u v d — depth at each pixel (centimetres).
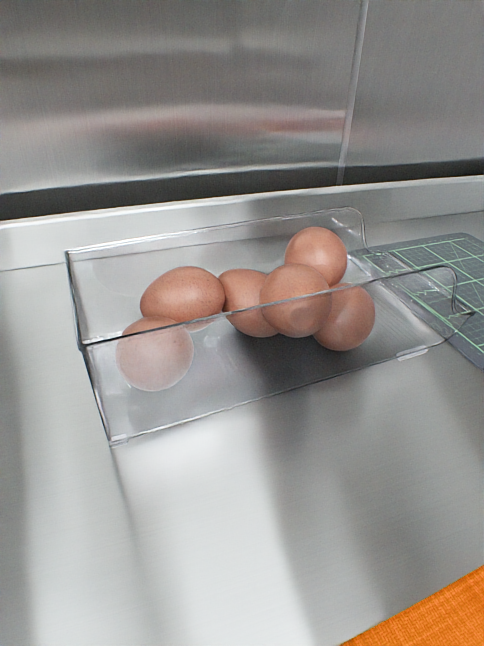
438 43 57.6
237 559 24.3
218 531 25.7
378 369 37.8
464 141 68.6
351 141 62.7
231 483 28.4
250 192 62.7
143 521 26.1
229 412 33.5
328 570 23.8
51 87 47.3
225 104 54.3
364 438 31.6
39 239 50.5
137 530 25.6
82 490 27.7
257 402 34.5
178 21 47.3
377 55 56.2
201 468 29.3
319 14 51.2
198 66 50.7
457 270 52.4
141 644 20.7
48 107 48.4
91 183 55.0
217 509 26.9
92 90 48.8
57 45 45.1
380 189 61.2
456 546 24.9
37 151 50.8
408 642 20.7
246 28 49.8
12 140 49.2
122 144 53.4
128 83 49.5
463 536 25.4
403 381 36.6
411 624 21.4
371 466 29.6
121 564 23.9
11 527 25.5
